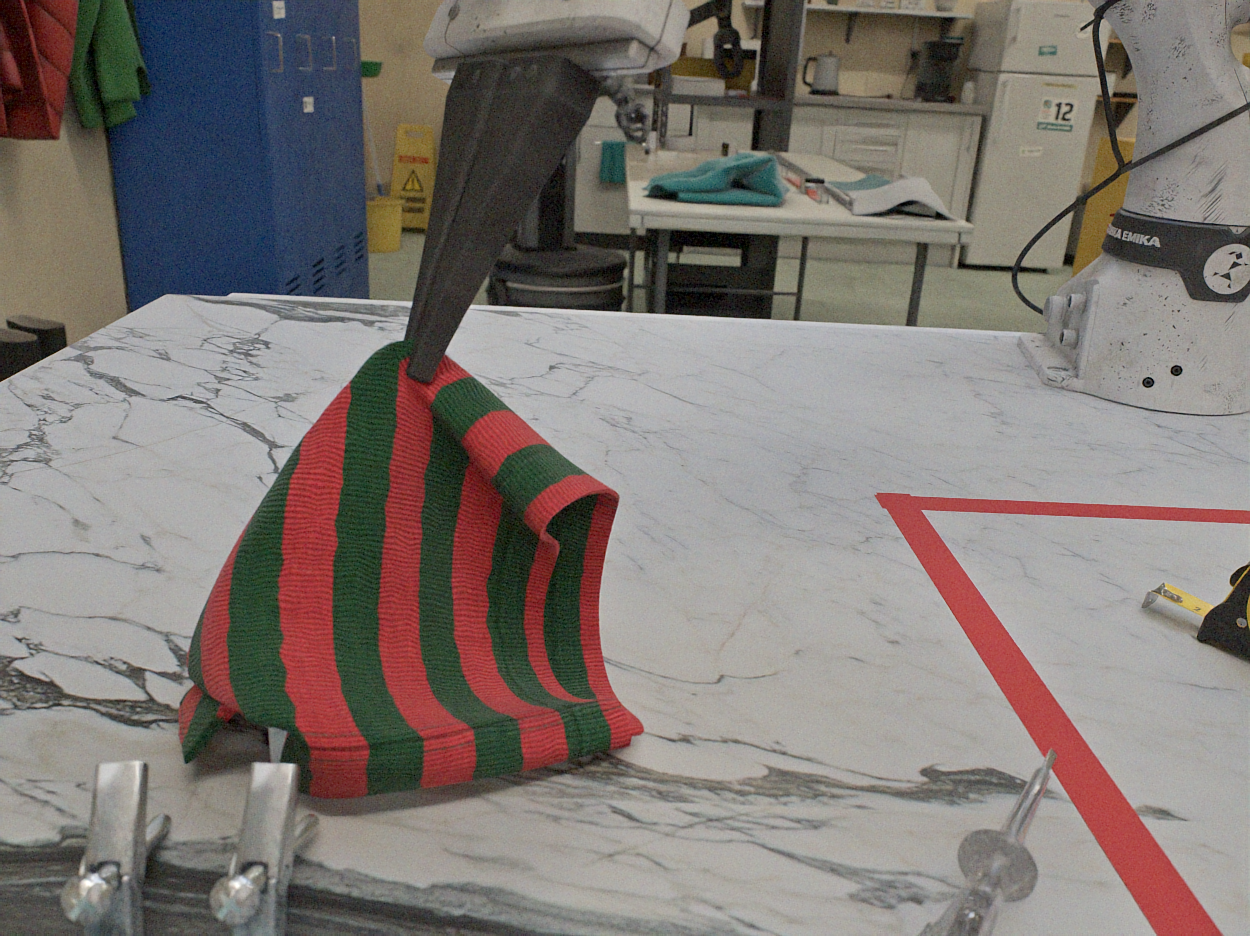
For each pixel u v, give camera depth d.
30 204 2.726
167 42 3.007
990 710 0.411
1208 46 0.734
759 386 0.811
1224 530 0.593
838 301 5.076
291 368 0.789
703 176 2.379
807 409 0.763
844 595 0.495
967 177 5.924
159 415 0.677
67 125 2.892
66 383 0.728
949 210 5.999
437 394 0.360
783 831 0.340
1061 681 0.434
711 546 0.537
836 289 5.353
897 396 0.806
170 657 0.415
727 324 0.999
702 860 0.325
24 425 0.647
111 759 0.355
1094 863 0.333
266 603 0.342
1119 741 0.396
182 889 0.303
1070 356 0.883
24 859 0.310
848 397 0.796
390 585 0.363
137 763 0.280
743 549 0.536
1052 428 0.752
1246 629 0.454
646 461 0.646
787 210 2.352
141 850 0.275
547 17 0.323
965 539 0.563
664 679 0.419
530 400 0.748
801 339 0.959
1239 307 0.786
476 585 0.394
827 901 0.312
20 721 0.372
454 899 0.305
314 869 0.313
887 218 2.315
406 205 5.631
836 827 0.343
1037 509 0.607
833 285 5.448
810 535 0.557
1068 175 5.884
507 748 0.342
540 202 4.342
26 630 0.428
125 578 0.473
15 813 0.328
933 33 6.190
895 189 2.359
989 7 5.884
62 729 0.369
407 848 0.323
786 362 0.881
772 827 0.341
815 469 0.649
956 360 0.918
